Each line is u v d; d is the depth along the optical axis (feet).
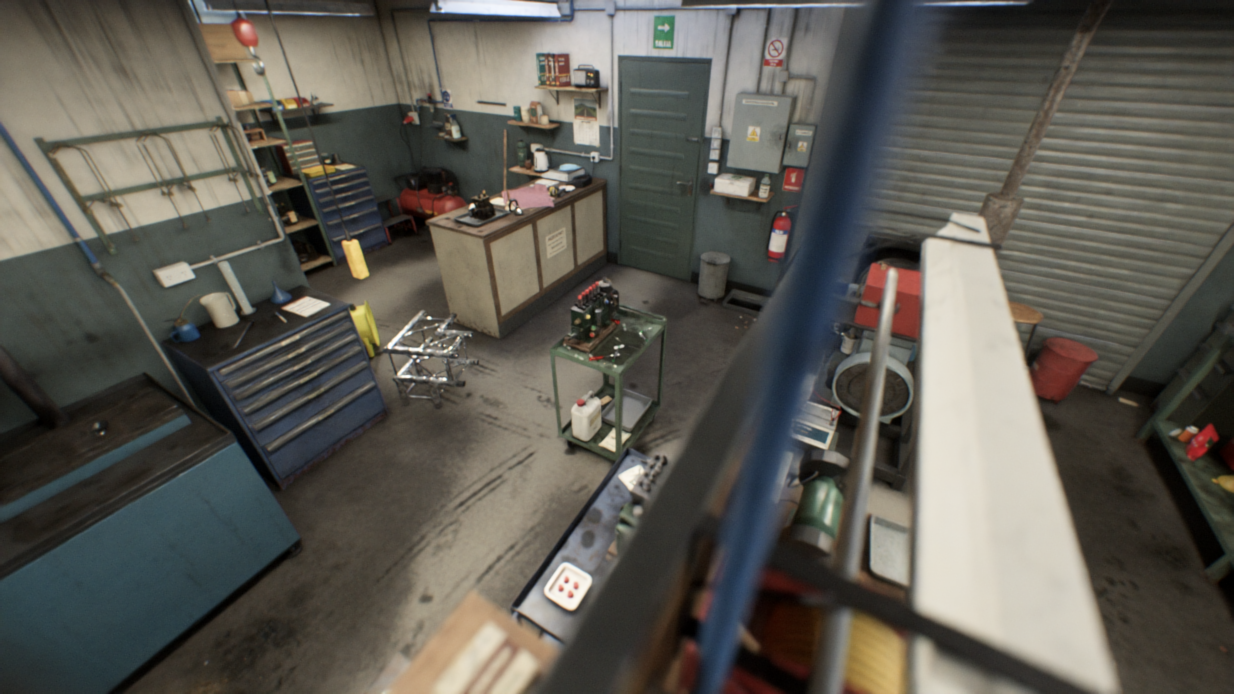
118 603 5.590
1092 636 1.035
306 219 16.014
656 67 13.069
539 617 4.385
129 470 5.734
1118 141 9.251
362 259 6.202
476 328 13.290
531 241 12.984
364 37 16.835
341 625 6.735
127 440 5.864
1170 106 8.704
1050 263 10.686
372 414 9.971
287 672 6.240
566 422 10.244
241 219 8.171
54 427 6.207
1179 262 9.620
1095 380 11.324
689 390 11.189
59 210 6.201
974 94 9.976
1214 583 7.339
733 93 12.408
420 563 7.523
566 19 13.504
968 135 10.341
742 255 14.554
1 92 5.654
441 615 6.861
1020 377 1.811
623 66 13.513
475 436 9.871
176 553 5.989
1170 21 8.255
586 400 8.964
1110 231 9.942
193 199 7.522
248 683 6.132
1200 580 7.398
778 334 0.540
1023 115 9.743
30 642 4.992
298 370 8.300
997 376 1.815
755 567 0.788
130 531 5.494
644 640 1.072
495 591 7.160
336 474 9.003
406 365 10.536
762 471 0.649
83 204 6.253
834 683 1.374
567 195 13.932
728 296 14.911
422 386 11.229
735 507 0.733
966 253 2.823
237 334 7.811
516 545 7.799
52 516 5.190
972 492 1.449
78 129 6.265
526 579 7.320
